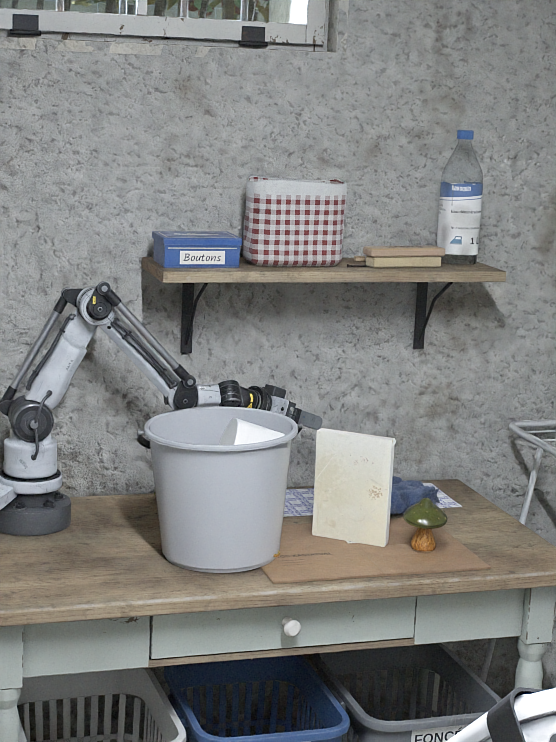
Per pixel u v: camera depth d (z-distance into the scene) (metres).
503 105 3.051
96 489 2.974
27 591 2.421
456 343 3.138
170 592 2.445
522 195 3.111
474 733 0.791
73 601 2.386
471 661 3.334
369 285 3.052
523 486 3.268
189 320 2.938
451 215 2.944
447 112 3.019
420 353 3.122
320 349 3.048
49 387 2.693
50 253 2.836
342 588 2.509
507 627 2.699
